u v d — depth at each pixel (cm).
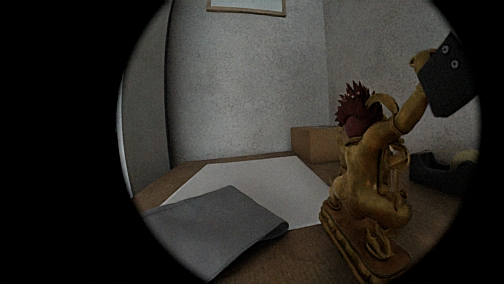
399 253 10.8
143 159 37.2
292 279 11.6
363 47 50.7
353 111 12.6
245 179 35.9
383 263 10.2
